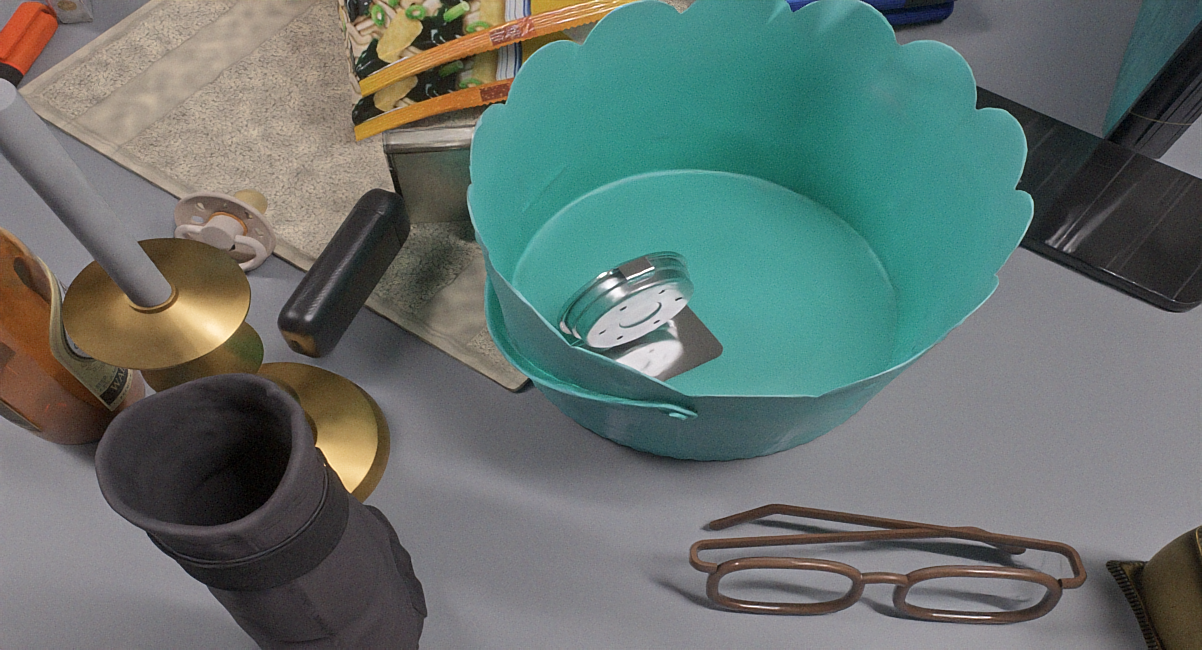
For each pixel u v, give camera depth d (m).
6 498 0.495
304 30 0.609
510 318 0.446
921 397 0.516
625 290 0.469
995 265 0.424
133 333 0.353
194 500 0.308
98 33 0.612
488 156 0.447
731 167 0.562
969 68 0.444
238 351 0.396
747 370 0.516
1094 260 0.539
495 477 0.498
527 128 0.473
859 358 0.521
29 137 0.271
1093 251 0.541
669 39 0.478
